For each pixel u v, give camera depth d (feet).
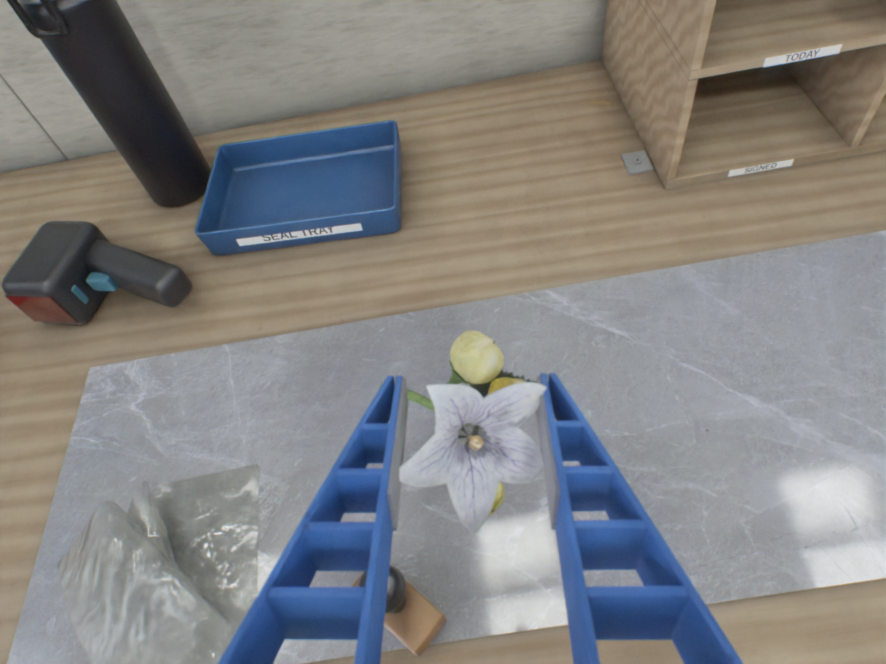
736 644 1.158
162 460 1.552
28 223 2.214
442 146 2.146
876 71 1.658
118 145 1.946
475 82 2.376
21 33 2.043
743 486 1.317
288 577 0.409
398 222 1.892
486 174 2.029
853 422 1.365
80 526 1.476
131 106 1.831
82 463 1.579
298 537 0.417
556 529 0.466
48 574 1.417
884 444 1.328
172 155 2.001
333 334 1.713
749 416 1.407
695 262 1.697
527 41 2.264
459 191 1.998
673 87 1.677
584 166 1.986
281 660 1.242
